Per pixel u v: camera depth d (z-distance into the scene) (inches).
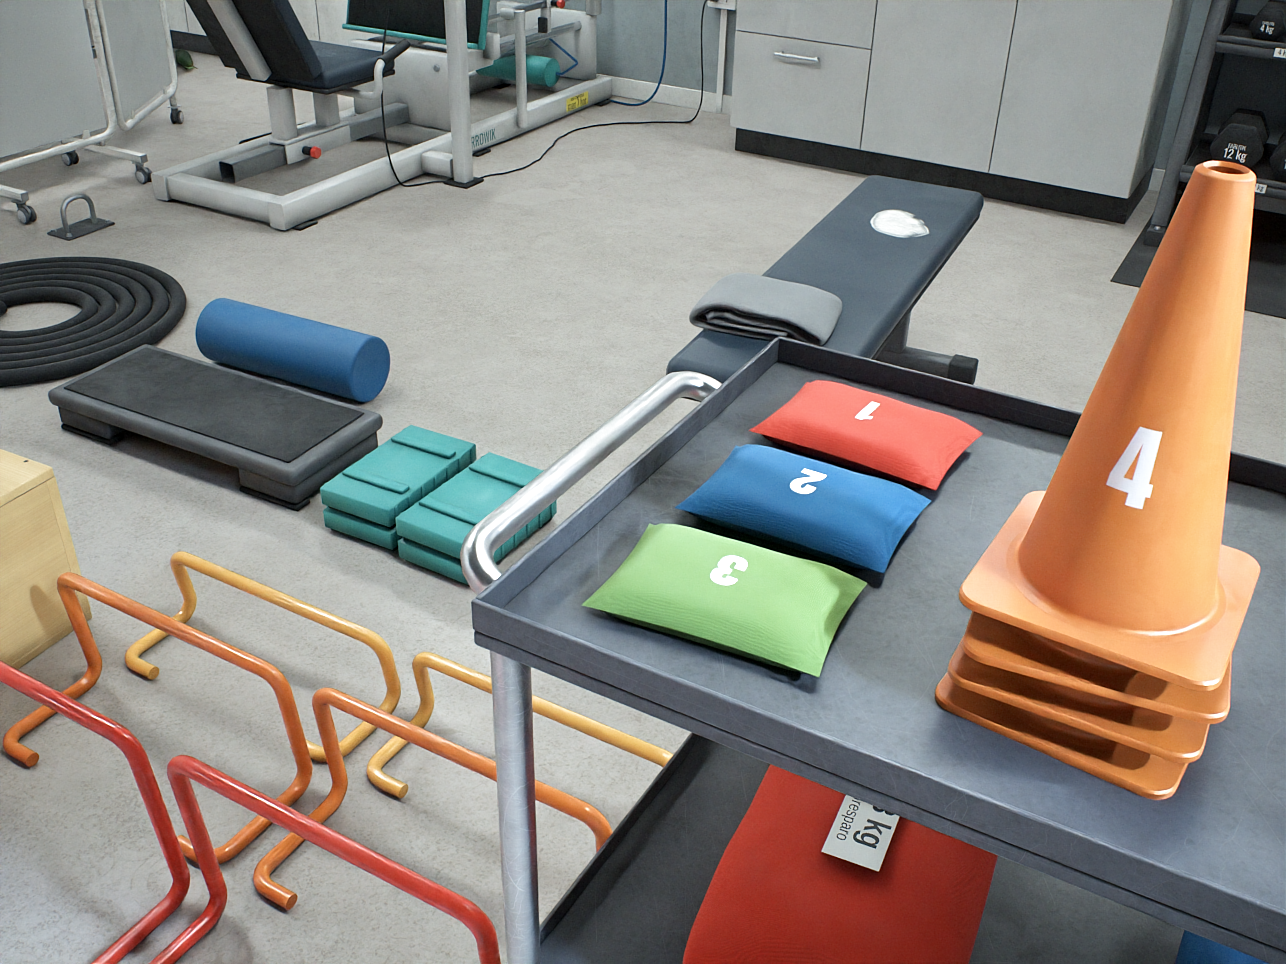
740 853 37.03
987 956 37.68
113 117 158.45
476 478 90.14
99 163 164.46
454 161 158.59
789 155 172.72
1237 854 23.44
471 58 168.44
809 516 31.52
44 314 122.29
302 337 106.58
